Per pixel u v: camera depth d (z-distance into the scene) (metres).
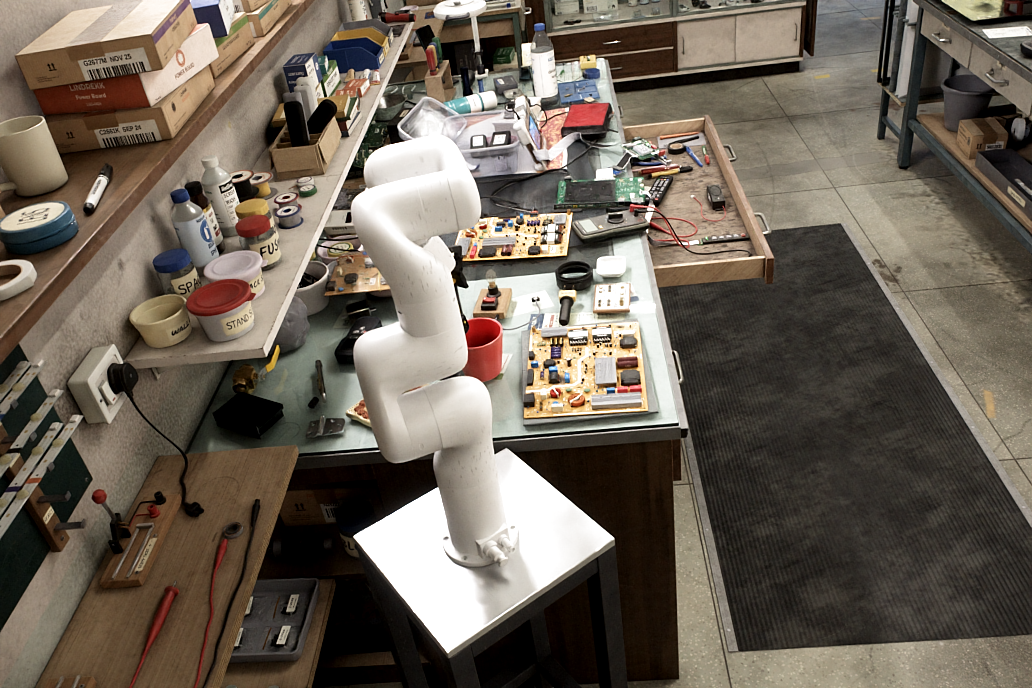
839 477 2.492
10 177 1.162
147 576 1.338
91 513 1.365
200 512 1.435
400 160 1.243
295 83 2.372
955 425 2.606
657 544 1.774
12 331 0.883
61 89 1.284
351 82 2.557
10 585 1.158
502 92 3.173
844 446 2.593
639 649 1.972
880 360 2.903
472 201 1.167
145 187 1.181
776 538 2.338
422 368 1.177
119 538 1.365
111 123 1.285
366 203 1.148
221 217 1.821
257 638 1.659
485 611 1.296
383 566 1.394
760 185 4.084
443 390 1.235
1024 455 2.474
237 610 1.261
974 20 3.163
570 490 1.693
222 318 1.472
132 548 1.370
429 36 3.303
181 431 1.682
